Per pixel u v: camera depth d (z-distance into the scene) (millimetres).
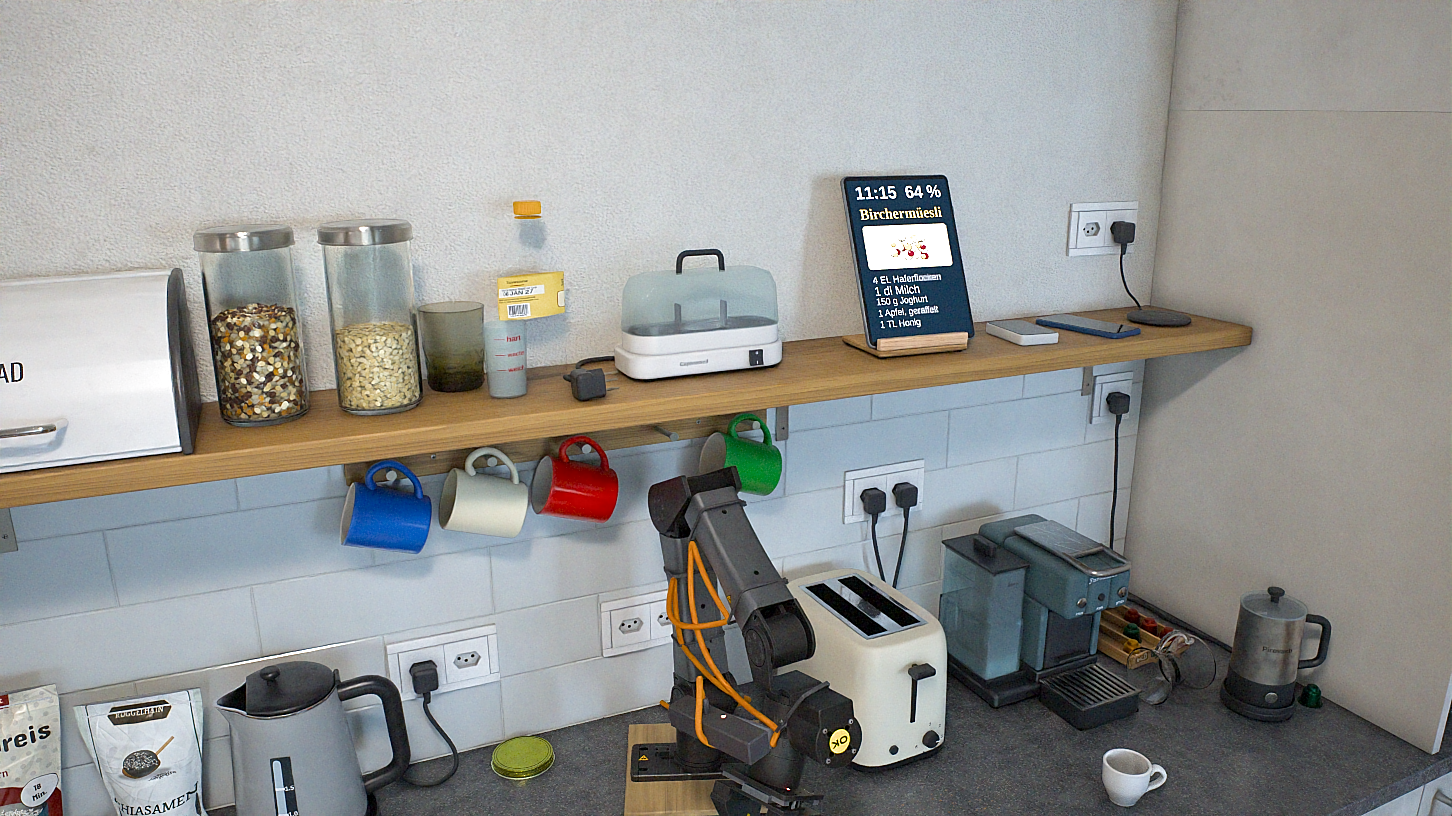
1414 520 1378
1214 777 1355
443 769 1388
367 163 1193
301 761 1158
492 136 1245
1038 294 1669
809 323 1500
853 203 1396
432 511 1324
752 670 1137
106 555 1170
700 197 1379
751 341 1300
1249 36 1527
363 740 1361
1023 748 1429
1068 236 1661
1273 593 1463
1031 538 1546
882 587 1508
